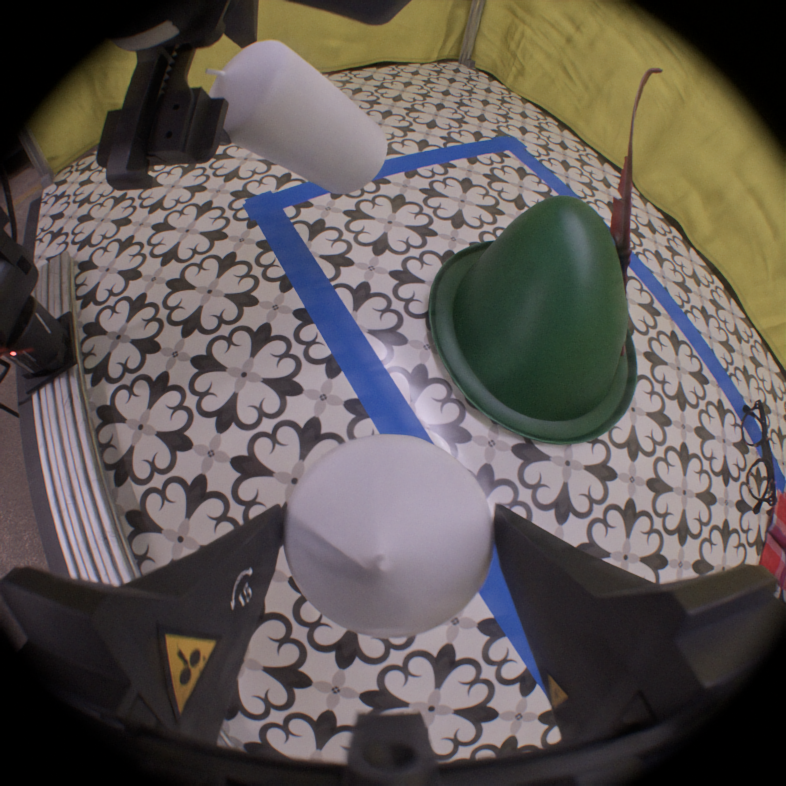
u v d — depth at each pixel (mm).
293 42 502
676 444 345
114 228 382
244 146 193
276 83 156
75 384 282
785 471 349
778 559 294
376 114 520
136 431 294
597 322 280
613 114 491
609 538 300
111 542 237
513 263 291
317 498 112
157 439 294
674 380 377
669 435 348
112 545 236
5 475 839
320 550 108
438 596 105
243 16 135
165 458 289
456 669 249
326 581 107
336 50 547
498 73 639
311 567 109
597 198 495
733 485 333
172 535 265
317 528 109
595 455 330
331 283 373
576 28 432
